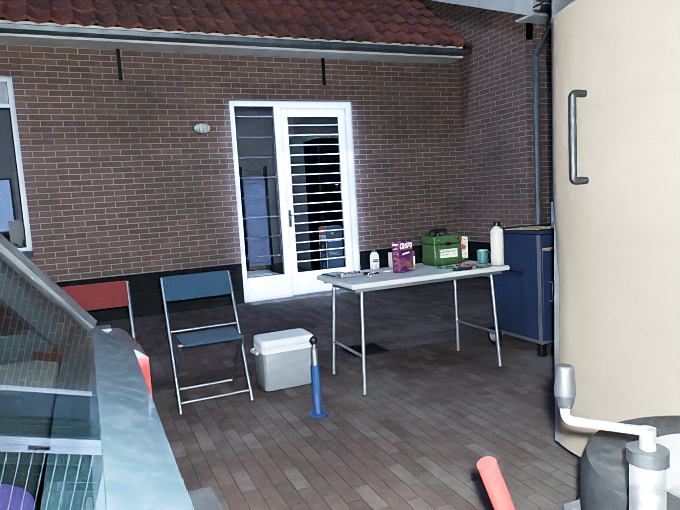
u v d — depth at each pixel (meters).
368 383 3.928
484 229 8.099
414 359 4.423
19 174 6.248
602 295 1.822
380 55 7.488
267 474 2.717
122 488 0.567
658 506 0.825
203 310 6.966
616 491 1.072
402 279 3.678
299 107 7.412
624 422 1.366
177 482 0.620
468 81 8.111
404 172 8.063
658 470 0.815
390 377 4.027
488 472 0.966
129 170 6.637
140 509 0.536
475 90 7.990
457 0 7.906
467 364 4.222
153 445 0.705
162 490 0.589
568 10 1.748
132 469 0.618
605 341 1.824
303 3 7.826
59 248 6.412
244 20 6.910
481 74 7.842
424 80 8.079
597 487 1.123
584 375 1.923
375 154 7.864
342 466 2.752
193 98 6.859
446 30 8.161
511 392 3.602
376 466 2.732
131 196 6.667
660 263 1.580
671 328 1.603
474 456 2.776
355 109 7.696
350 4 8.101
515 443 2.891
